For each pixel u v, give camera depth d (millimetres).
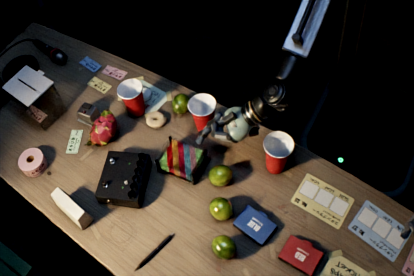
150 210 1143
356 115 1433
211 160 1143
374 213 873
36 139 1436
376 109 1404
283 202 997
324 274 865
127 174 1171
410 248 792
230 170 1057
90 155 1316
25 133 1470
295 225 955
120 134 1311
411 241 798
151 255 1068
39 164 1325
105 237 1156
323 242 903
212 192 1095
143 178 1149
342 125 1442
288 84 871
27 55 1646
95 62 1514
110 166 1206
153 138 1256
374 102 1421
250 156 1099
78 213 1149
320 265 880
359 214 891
